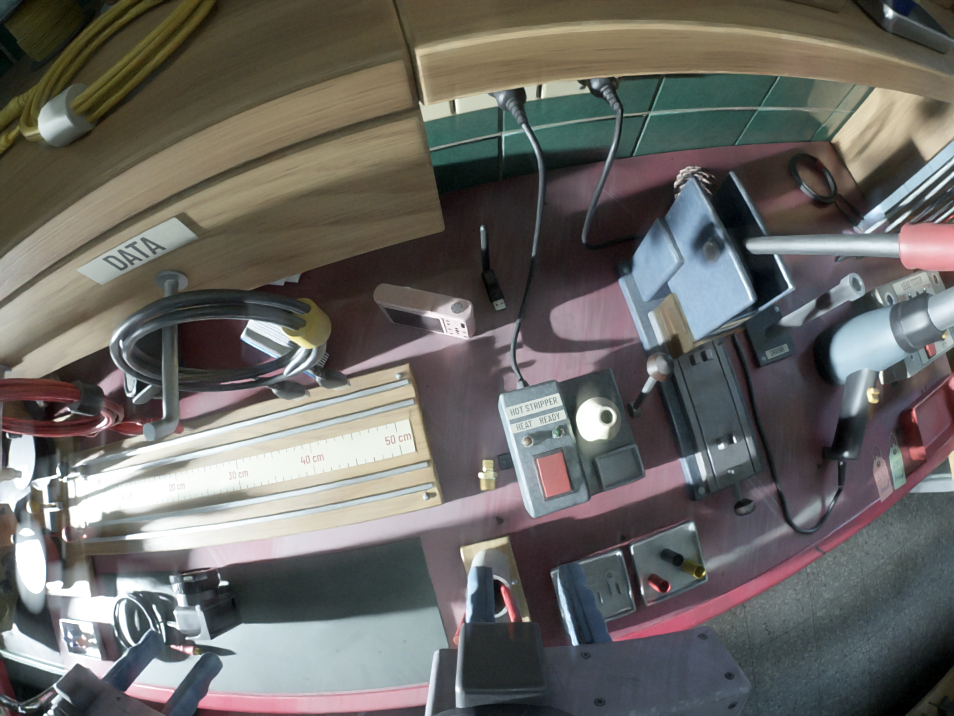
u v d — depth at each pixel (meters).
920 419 0.384
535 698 0.105
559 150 0.481
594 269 0.470
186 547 0.384
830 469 0.385
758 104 0.435
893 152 0.400
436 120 0.390
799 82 0.390
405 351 0.454
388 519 0.404
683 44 0.090
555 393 0.358
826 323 0.436
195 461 0.413
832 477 0.382
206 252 0.127
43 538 0.363
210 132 0.083
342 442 0.413
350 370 0.451
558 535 0.392
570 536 0.391
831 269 0.458
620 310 0.455
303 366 0.194
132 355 0.134
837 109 0.445
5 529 0.413
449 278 0.475
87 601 0.373
